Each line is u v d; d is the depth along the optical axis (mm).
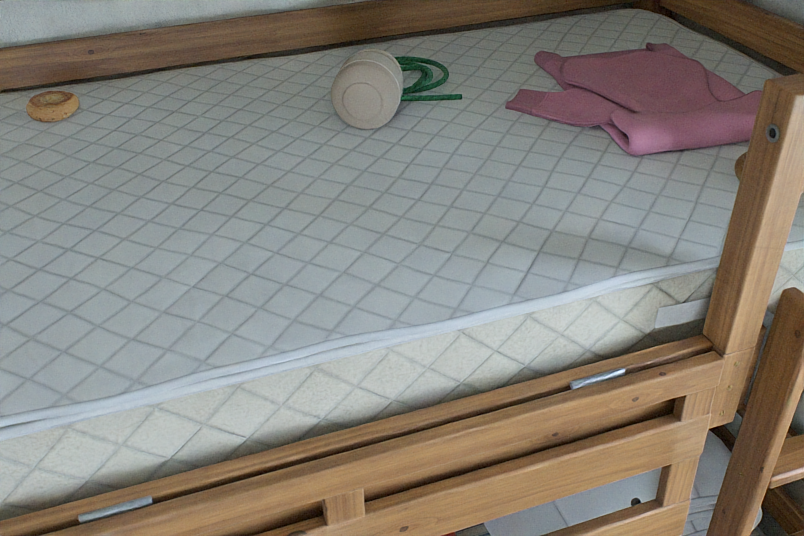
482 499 947
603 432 1012
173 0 1539
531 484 963
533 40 1624
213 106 1394
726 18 1599
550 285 942
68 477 832
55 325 904
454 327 897
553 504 1558
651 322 1003
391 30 1662
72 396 809
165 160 1231
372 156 1224
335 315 905
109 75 1527
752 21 1534
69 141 1294
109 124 1344
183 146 1269
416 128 1301
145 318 910
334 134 1290
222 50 1571
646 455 1009
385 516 906
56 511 806
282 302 928
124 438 829
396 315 903
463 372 941
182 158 1235
